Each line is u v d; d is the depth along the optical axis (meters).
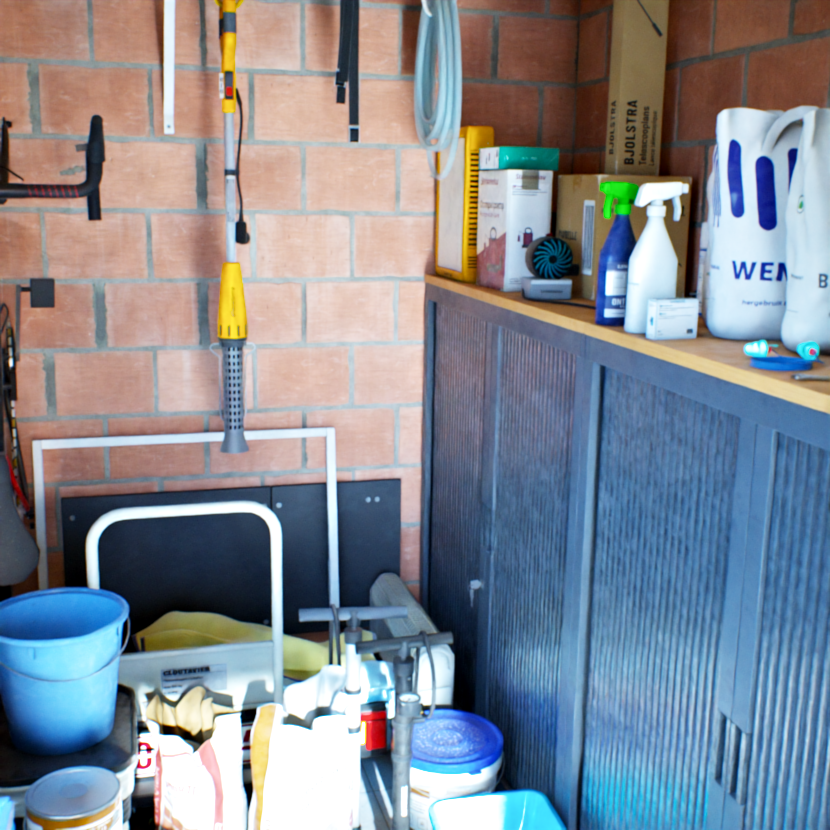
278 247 3.164
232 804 2.278
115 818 1.830
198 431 3.213
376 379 3.330
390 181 3.215
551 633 2.446
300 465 3.319
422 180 3.240
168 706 2.398
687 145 2.681
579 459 2.211
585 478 2.183
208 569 3.286
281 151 3.110
